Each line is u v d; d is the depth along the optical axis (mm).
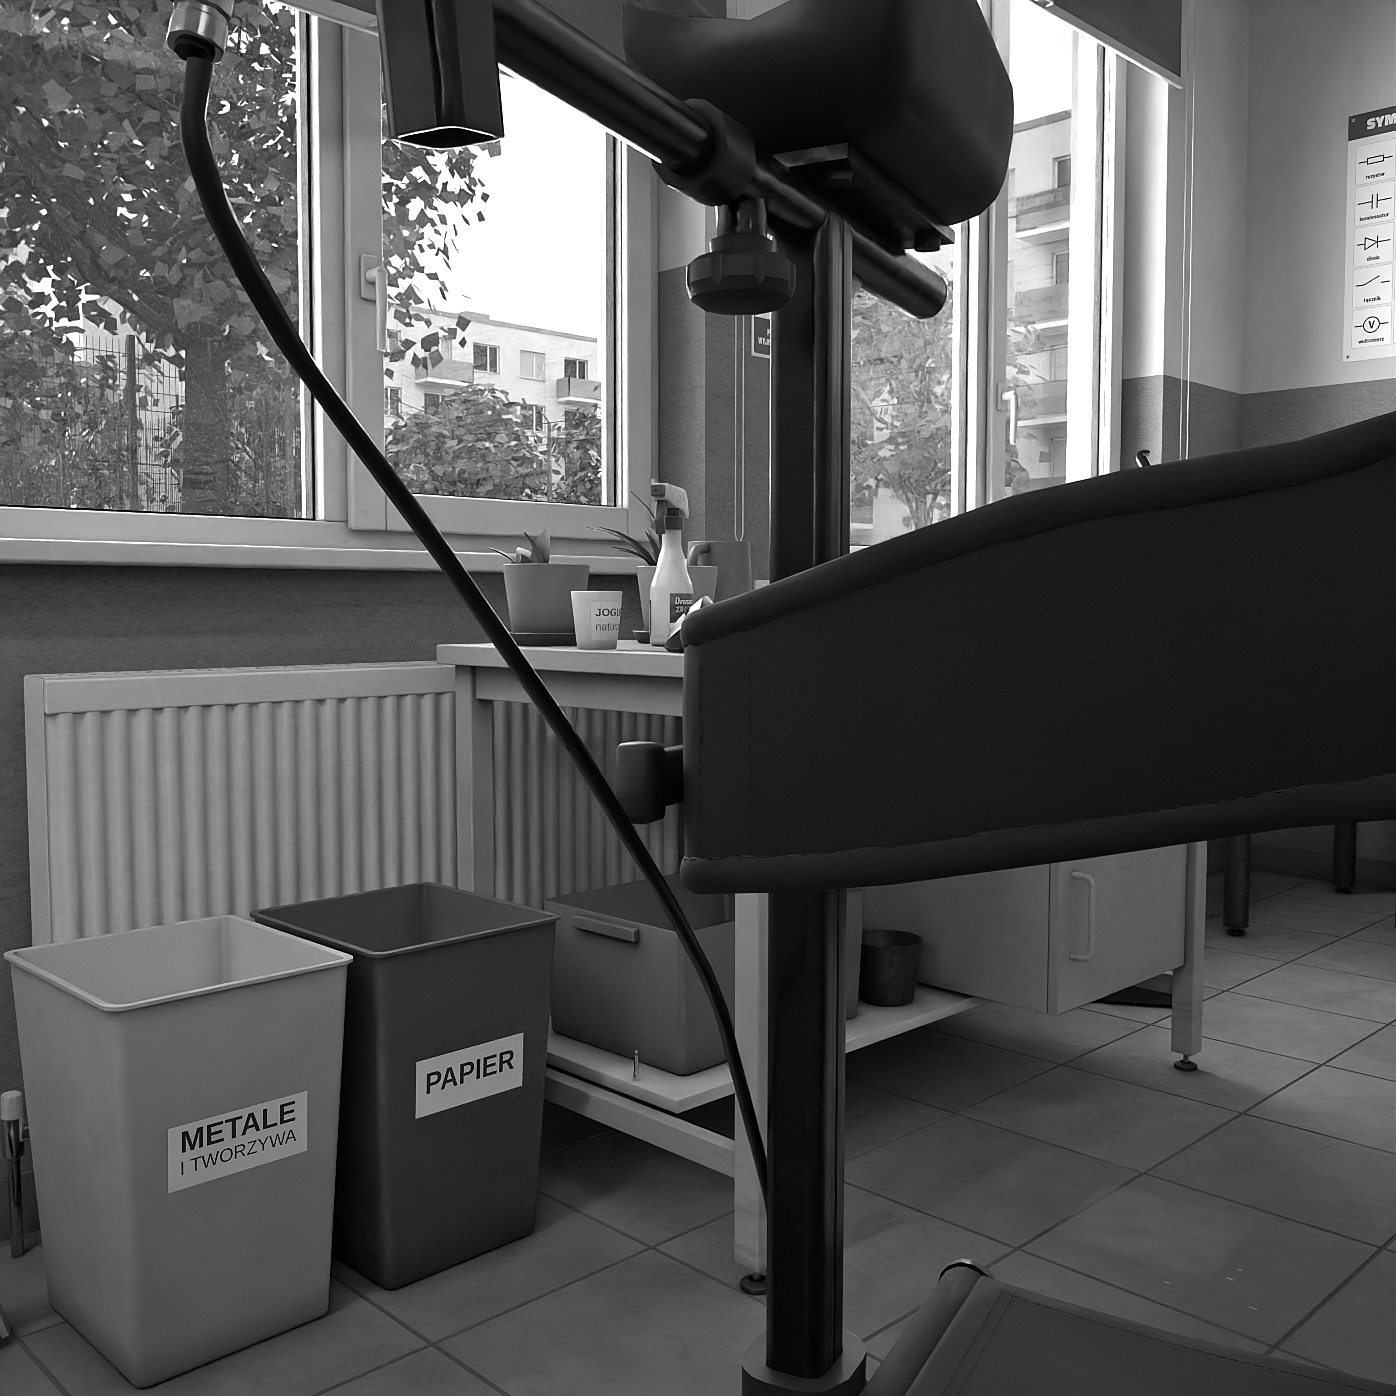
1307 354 4022
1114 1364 531
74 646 1786
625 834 397
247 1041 1461
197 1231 1441
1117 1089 2308
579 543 2535
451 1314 1574
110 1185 1406
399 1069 1599
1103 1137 2100
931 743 351
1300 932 3408
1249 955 3186
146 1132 1390
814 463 488
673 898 426
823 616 360
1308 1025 2655
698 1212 1842
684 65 460
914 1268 1685
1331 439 338
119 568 1823
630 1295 1619
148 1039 1382
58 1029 1467
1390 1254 1715
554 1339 1521
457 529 2319
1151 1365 530
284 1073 1497
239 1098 1461
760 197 441
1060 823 345
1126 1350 539
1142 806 344
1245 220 4133
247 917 1866
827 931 501
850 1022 2083
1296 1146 2061
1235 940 3329
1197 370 3955
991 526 342
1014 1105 2235
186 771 1802
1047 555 342
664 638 1892
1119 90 3778
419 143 314
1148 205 3819
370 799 1993
